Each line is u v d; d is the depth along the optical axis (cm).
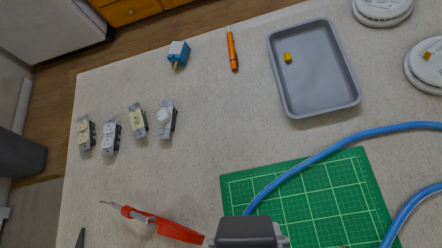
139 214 54.4
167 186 65.1
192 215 60.7
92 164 74.0
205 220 59.4
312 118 61.5
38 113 223.3
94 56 231.3
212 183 62.2
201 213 60.3
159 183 66.0
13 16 187.6
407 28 63.5
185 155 67.0
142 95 78.5
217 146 65.5
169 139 70.1
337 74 63.5
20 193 195.4
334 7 71.6
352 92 60.3
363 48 64.7
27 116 225.7
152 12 213.3
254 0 204.2
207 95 72.1
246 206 57.8
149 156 69.8
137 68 83.4
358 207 51.8
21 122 220.9
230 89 70.8
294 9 74.9
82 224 67.6
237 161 62.6
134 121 70.6
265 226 15.4
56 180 190.8
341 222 51.6
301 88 64.8
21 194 194.8
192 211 61.0
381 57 62.5
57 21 195.4
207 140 66.9
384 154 54.4
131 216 55.9
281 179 56.7
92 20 207.0
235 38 77.0
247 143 63.6
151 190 65.9
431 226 47.8
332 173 55.5
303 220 53.6
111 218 66.0
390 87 59.3
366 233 49.8
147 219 51.1
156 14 227.5
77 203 70.5
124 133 75.0
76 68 231.8
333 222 52.0
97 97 83.4
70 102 217.6
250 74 70.9
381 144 55.3
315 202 54.3
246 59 73.1
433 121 53.2
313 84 64.3
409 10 63.5
